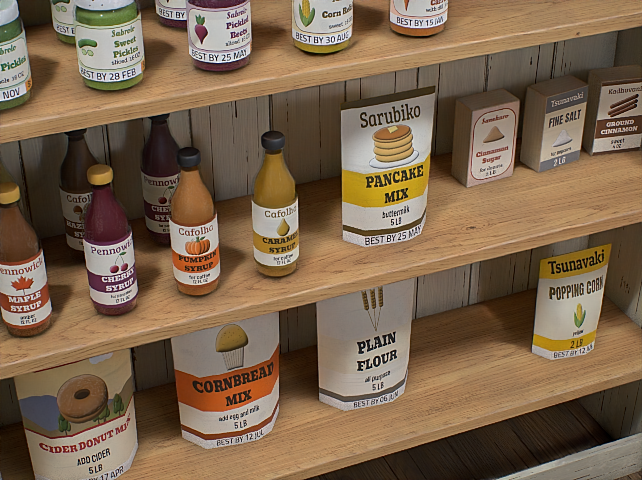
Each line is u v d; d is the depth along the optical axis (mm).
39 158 1741
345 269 1736
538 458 2314
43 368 1579
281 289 1693
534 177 1960
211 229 1621
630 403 2268
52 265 1746
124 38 1414
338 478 2269
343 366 1936
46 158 1745
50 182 1768
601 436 2366
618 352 2117
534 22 1637
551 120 1926
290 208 1652
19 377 1734
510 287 2261
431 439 1954
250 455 1898
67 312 1648
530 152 1972
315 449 1909
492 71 1984
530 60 2004
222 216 1860
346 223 1782
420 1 1551
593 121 1990
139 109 1441
